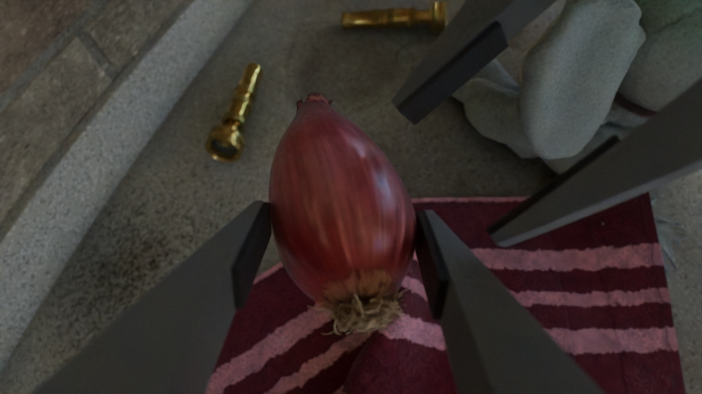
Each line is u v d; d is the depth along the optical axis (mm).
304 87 432
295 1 529
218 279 72
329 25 488
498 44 94
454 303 73
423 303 278
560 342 259
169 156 404
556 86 198
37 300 325
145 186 387
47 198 319
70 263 349
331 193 90
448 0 488
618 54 184
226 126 366
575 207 73
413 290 272
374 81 423
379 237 89
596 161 72
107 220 370
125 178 396
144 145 415
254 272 90
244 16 526
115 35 367
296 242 92
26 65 292
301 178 96
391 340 250
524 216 78
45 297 333
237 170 382
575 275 282
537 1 90
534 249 297
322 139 101
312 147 99
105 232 363
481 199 326
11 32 273
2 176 292
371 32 470
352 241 87
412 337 260
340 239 87
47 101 316
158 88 416
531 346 60
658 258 250
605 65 189
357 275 88
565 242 293
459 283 76
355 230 88
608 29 179
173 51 424
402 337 254
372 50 452
